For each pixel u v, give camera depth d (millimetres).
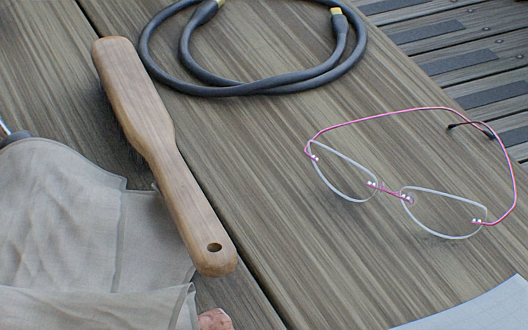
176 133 789
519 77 2438
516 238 694
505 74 2448
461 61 2488
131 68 790
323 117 801
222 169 755
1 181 720
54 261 666
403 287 661
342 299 654
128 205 713
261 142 779
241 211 720
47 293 615
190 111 810
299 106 813
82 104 821
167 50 878
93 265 668
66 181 690
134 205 718
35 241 670
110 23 914
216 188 739
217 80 829
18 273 661
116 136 788
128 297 608
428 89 828
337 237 698
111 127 797
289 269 676
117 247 676
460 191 732
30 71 858
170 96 826
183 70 854
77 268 665
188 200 667
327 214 716
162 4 937
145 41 875
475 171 748
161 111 746
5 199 701
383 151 768
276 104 815
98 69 796
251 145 776
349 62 845
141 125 733
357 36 890
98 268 667
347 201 726
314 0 930
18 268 663
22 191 697
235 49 877
